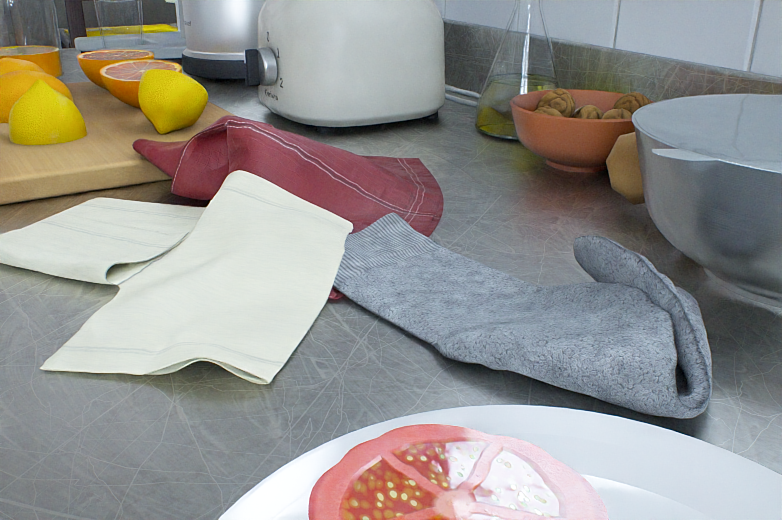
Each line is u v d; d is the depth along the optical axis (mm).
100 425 309
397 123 794
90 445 297
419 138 737
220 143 553
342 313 400
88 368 344
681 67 661
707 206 378
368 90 742
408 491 224
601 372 313
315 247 440
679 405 298
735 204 365
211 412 318
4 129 675
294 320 388
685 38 672
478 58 914
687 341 318
